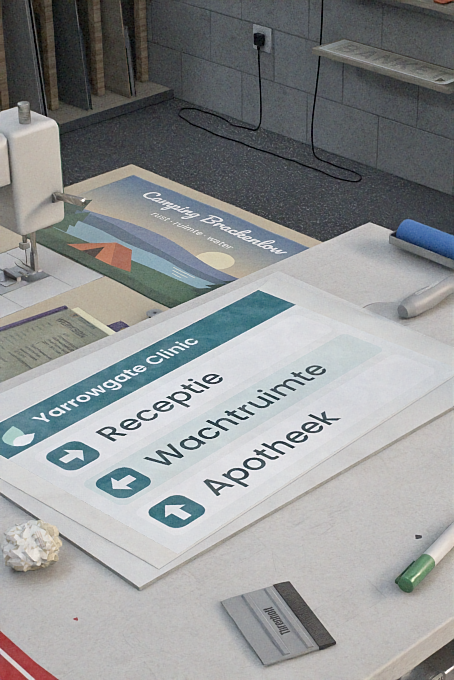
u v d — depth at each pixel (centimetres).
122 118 522.1
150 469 164.2
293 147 496.0
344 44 462.8
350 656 137.6
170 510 157.3
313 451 167.0
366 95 470.9
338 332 191.6
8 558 146.9
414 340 188.8
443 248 208.2
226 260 235.0
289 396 177.6
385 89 464.1
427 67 442.3
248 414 174.1
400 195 459.5
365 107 473.0
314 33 478.3
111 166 482.9
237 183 469.3
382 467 165.1
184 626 141.6
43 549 146.9
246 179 472.1
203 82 526.2
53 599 145.3
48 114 516.0
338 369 183.2
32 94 503.1
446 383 180.1
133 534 153.7
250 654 138.0
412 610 143.3
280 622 141.1
